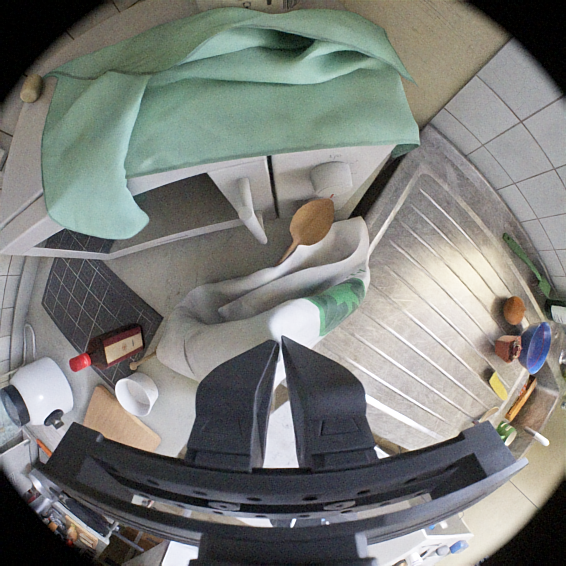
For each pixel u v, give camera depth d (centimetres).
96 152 11.3
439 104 28.4
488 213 38.4
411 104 33.1
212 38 7.3
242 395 6.6
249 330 14.1
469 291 39.9
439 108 29.2
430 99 28.8
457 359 40.6
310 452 5.5
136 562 47.7
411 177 38.0
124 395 37.1
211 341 16.3
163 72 10.3
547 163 18.6
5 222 12.5
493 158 28.8
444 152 37.1
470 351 40.7
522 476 59.1
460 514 75.8
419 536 52.7
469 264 39.6
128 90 10.7
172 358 23.3
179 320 23.3
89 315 38.8
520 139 20.3
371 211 38.3
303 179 21.6
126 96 10.7
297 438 8.8
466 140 30.7
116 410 38.9
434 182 38.7
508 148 24.0
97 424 39.2
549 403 44.9
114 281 38.4
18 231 12.7
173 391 40.0
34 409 26.5
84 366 22.9
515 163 25.1
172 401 40.1
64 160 12.0
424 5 11.9
